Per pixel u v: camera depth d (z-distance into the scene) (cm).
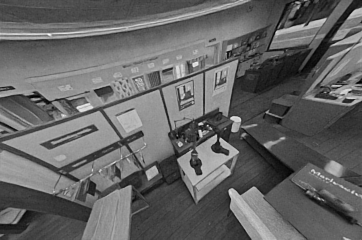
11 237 235.3
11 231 225.5
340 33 431.0
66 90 312.4
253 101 414.7
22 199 132.1
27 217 253.4
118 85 358.2
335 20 429.6
